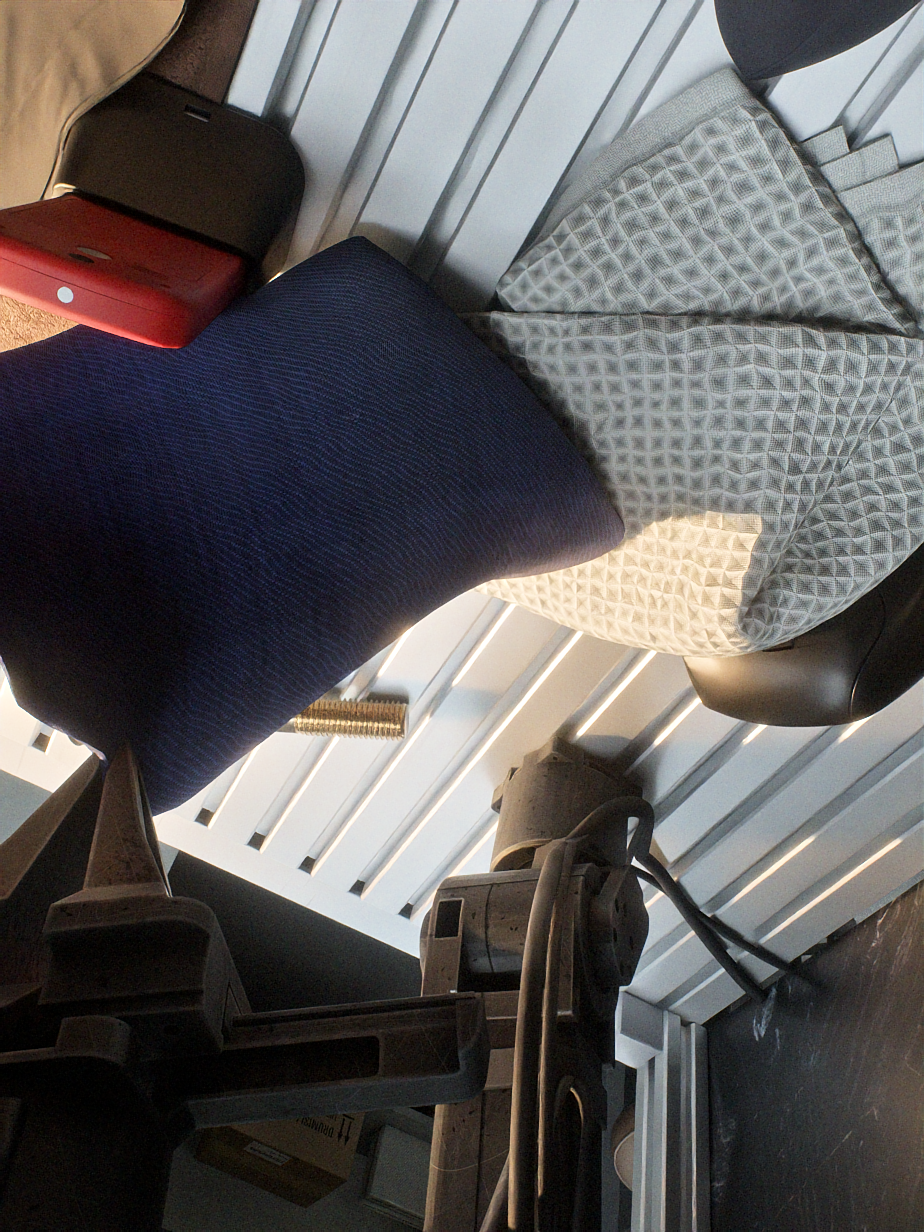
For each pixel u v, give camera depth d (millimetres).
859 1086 494
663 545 372
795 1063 541
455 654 496
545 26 333
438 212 373
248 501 304
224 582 293
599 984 412
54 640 266
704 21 314
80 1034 174
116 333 261
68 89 339
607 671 472
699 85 316
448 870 587
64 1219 163
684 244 334
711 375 337
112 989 187
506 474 335
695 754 494
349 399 319
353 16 329
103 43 331
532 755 507
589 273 342
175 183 334
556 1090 353
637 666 470
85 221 299
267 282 365
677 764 500
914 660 385
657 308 343
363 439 316
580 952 395
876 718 464
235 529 300
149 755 275
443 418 326
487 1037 199
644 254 337
